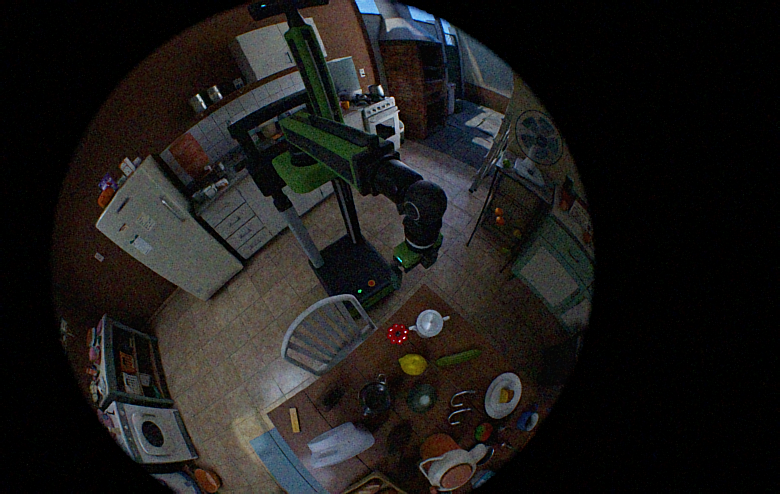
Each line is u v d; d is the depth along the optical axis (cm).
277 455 77.8
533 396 35.6
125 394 99.5
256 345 166.1
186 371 169.8
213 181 163.7
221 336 180.6
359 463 48.2
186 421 138.4
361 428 49.5
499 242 144.2
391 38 134.7
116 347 146.0
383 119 184.9
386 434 52.3
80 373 74.0
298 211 211.0
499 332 111.1
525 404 35.9
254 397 141.6
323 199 231.5
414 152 238.7
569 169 44.5
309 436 58.5
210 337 183.4
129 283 175.3
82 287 122.4
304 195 202.2
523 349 95.2
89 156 73.6
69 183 65.6
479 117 260.2
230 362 163.8
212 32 72.2
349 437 43.0
